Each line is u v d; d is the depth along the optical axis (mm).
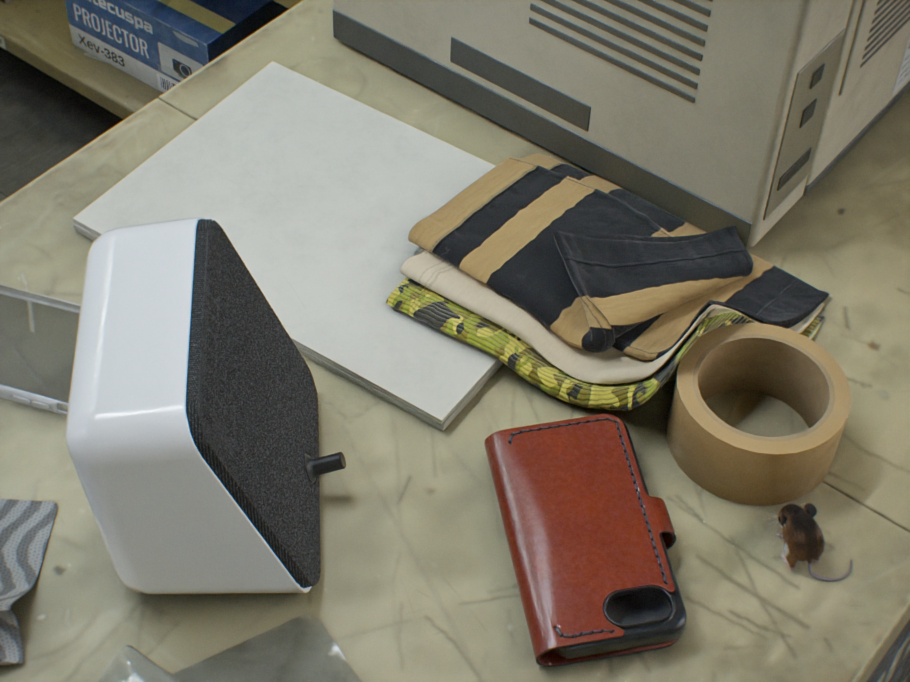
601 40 1017
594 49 1026
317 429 927
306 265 1015
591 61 1035
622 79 1027
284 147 1092
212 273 823
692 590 869
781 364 944
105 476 759
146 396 755
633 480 888
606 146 1073
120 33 2363
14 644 829
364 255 1023
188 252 819
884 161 1120
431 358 964
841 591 872
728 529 898
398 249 1027
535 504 879
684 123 1015
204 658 831
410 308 982
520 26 1058
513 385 967
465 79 1123
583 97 1060
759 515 905
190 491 771
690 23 962
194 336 780
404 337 975
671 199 1061
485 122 1136
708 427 886
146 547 805
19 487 903
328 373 969
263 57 1179
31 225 1049
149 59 2357
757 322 952
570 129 1086
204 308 795
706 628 853
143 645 835
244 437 801
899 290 1032
